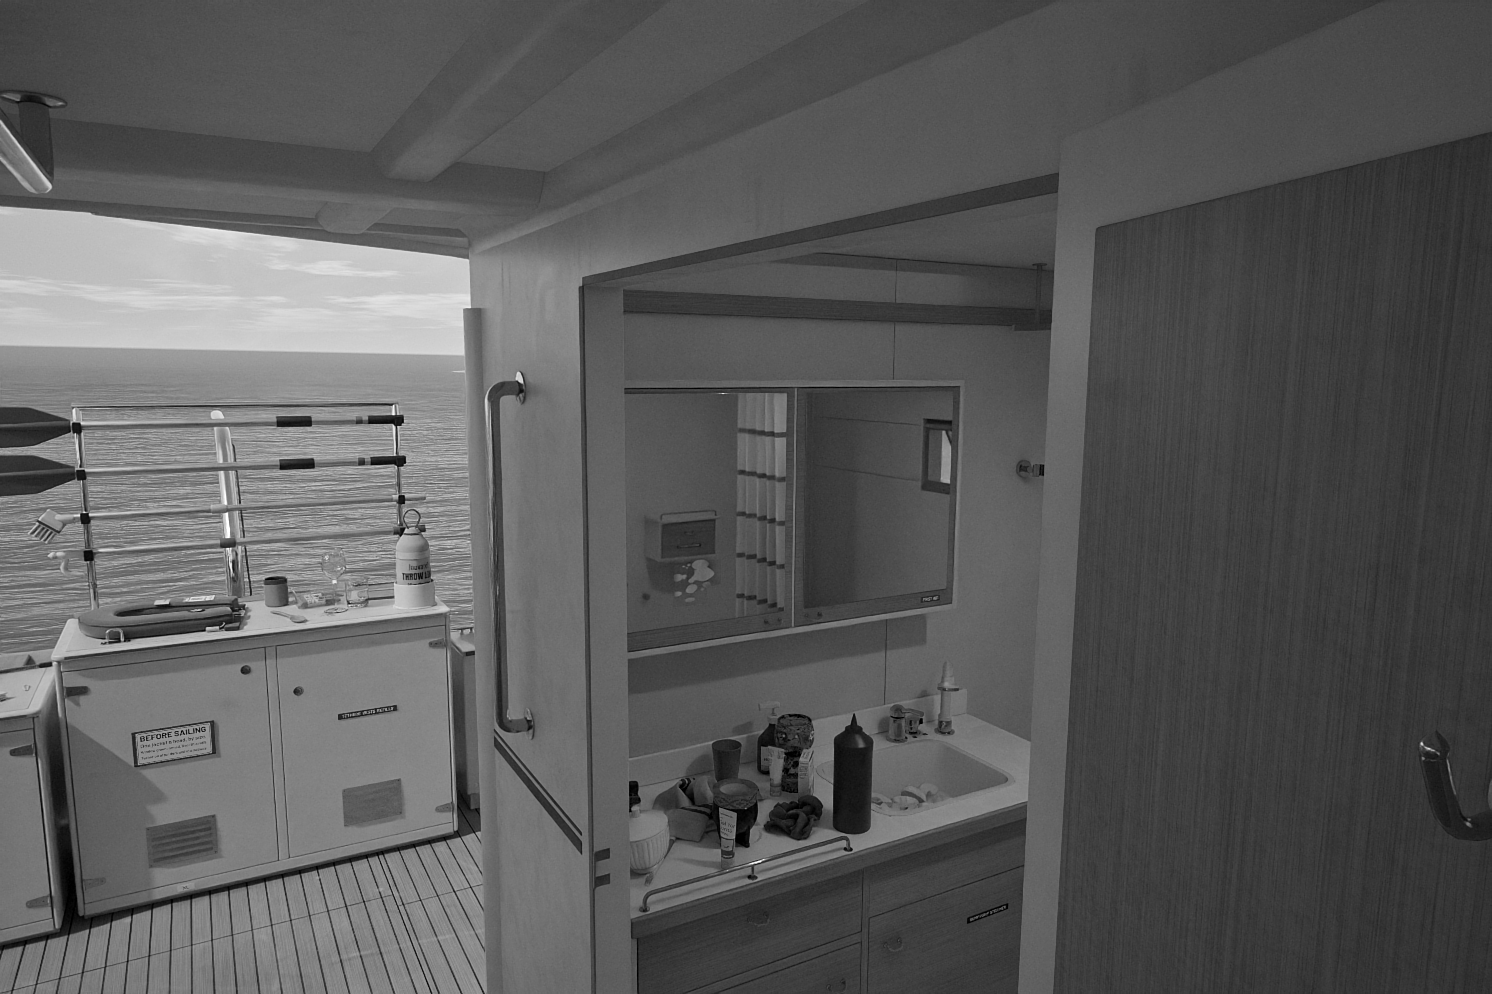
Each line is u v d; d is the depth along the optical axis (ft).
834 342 7.468
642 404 6.247
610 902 4.959
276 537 11.916
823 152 2.768
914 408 7.365
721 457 6.586
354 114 3.362
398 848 11.861
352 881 11.096
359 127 3.546
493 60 2.557
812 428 6.925
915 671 8.312
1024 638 8.928
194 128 3.577
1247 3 1.661
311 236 6.248
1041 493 8.799
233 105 3.255
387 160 3.860
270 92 3.097
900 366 7.815
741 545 6.753
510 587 5.884
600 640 4.745
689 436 6.444
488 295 5.884
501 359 5.731
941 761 7.907
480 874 11.267
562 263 4.712
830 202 2.755
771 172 3.015
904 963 6.558
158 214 5.400
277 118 3.424
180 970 9.448
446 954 9.732
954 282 7.984
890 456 7.309
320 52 2.697
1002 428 8.458
